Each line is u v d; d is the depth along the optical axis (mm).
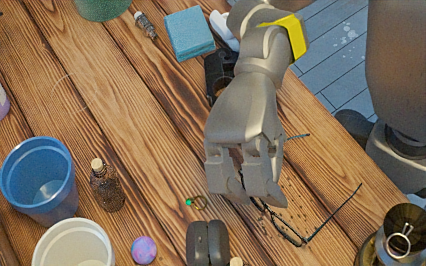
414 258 673
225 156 677
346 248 797
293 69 2059
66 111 969
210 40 987
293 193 849
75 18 1080
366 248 755
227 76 936
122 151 917
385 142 986
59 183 889
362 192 838
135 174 893
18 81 1014
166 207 859
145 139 924
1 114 965
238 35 804
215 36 1021
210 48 995
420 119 845
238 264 696
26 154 842
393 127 910
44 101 985
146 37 1036
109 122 949
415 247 654
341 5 2194
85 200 878
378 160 999
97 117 956
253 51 689
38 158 856
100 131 941
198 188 870
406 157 964
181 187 874
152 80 984
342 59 2060
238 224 833
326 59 2067
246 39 700
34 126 960
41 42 1057
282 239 814
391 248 672
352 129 1060
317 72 2041
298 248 805
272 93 667
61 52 1039
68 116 963
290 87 948
